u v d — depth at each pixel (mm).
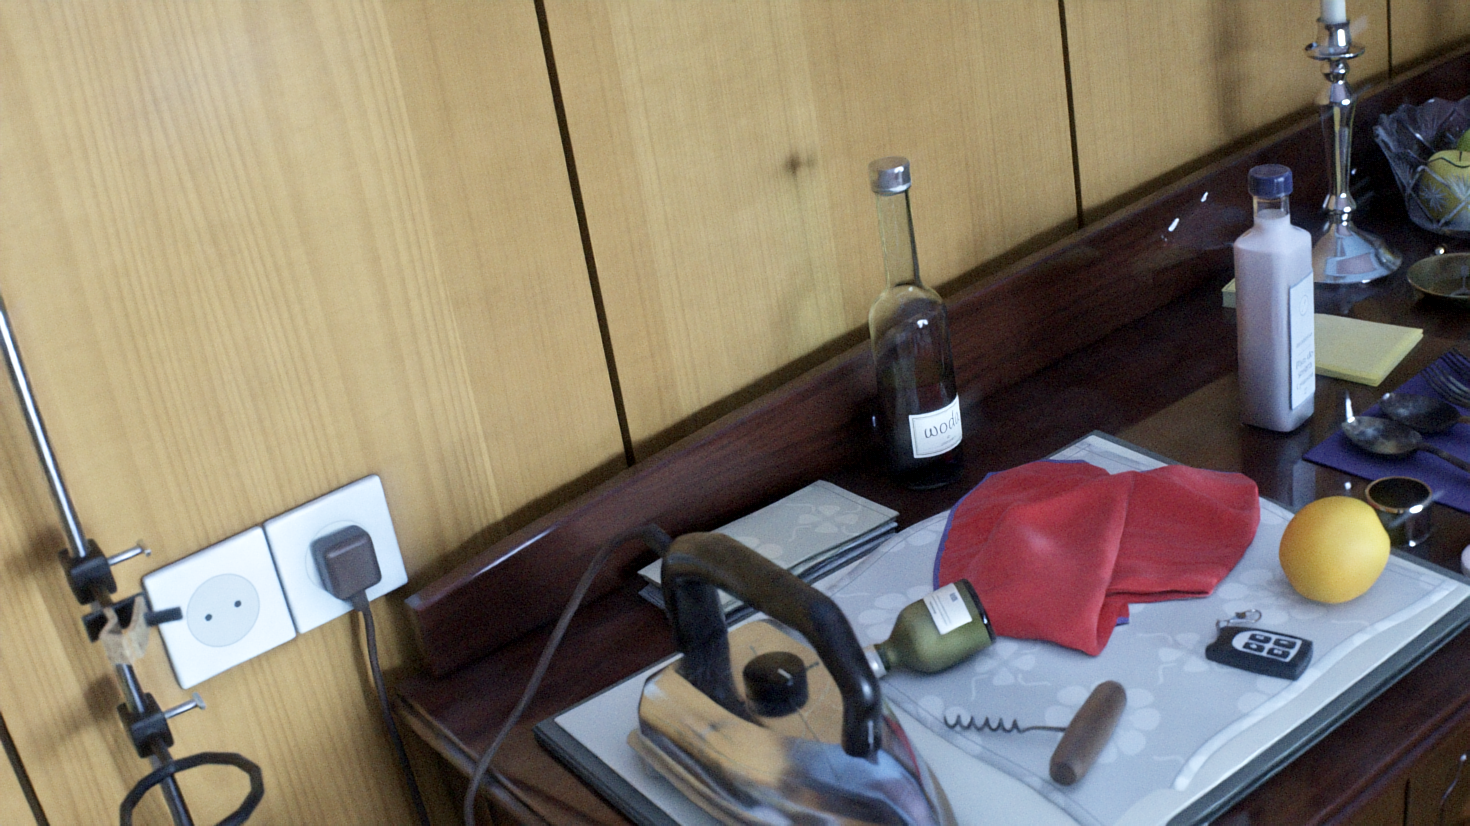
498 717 1125
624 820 1012
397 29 1077
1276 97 1634
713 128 1245
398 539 1177
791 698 948
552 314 1205
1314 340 1413
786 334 1338
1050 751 987
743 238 1289
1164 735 983
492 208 1154
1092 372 1443
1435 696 993
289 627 1132
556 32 1147
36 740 1050
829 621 879
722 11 1223
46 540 1022
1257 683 1011
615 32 1174
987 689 1050
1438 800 1045
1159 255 1514
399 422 1154
